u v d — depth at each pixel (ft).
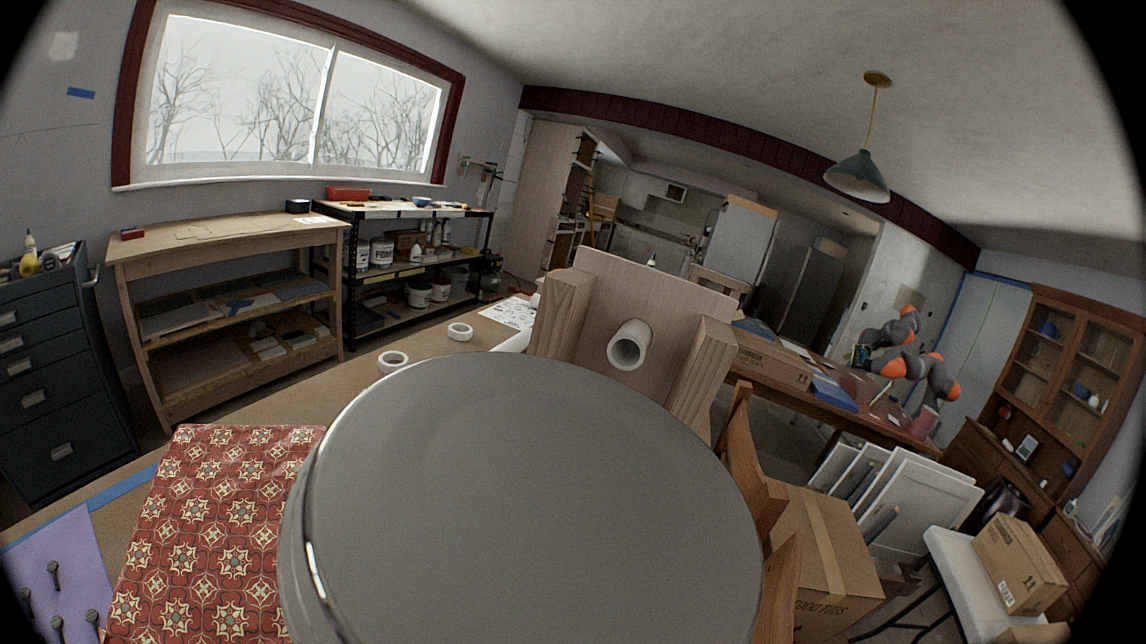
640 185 21.549
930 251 6.850
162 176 2.774
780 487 1.196
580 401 0.482
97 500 0.373
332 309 5.505
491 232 13.018
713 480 0.385
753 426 7.510
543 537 0.264
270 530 0.729
